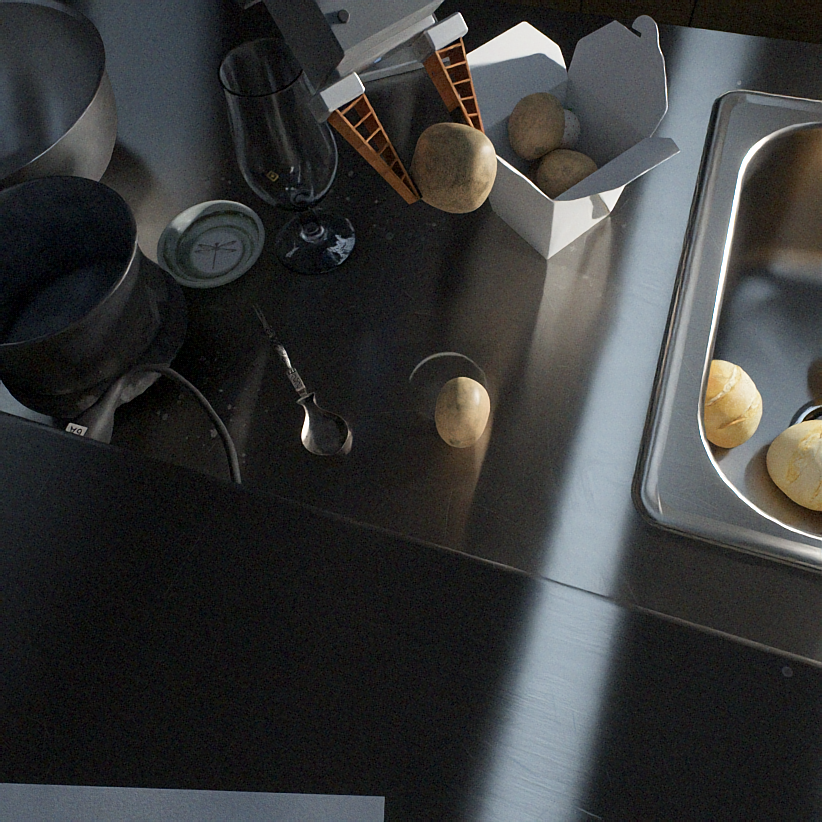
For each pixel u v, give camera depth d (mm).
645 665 313
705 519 487
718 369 676
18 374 491
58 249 554
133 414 564
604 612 325
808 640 448
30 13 651
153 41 781
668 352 547
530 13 751
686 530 484
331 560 346
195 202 665
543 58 564
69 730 320
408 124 690
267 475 530
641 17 512
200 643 333
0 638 342
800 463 649
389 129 689
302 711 316
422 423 540
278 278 615
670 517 488
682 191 624
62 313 589
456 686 315
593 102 569
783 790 287
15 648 339
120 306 477
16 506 373
